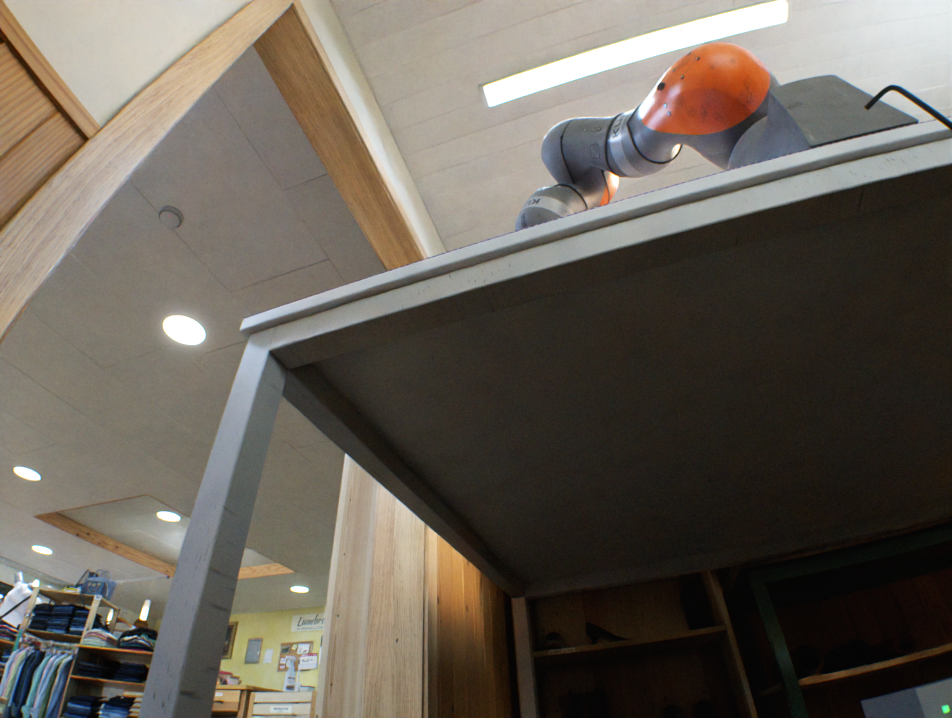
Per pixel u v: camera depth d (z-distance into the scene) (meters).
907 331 0.654
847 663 1.373
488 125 1.953
